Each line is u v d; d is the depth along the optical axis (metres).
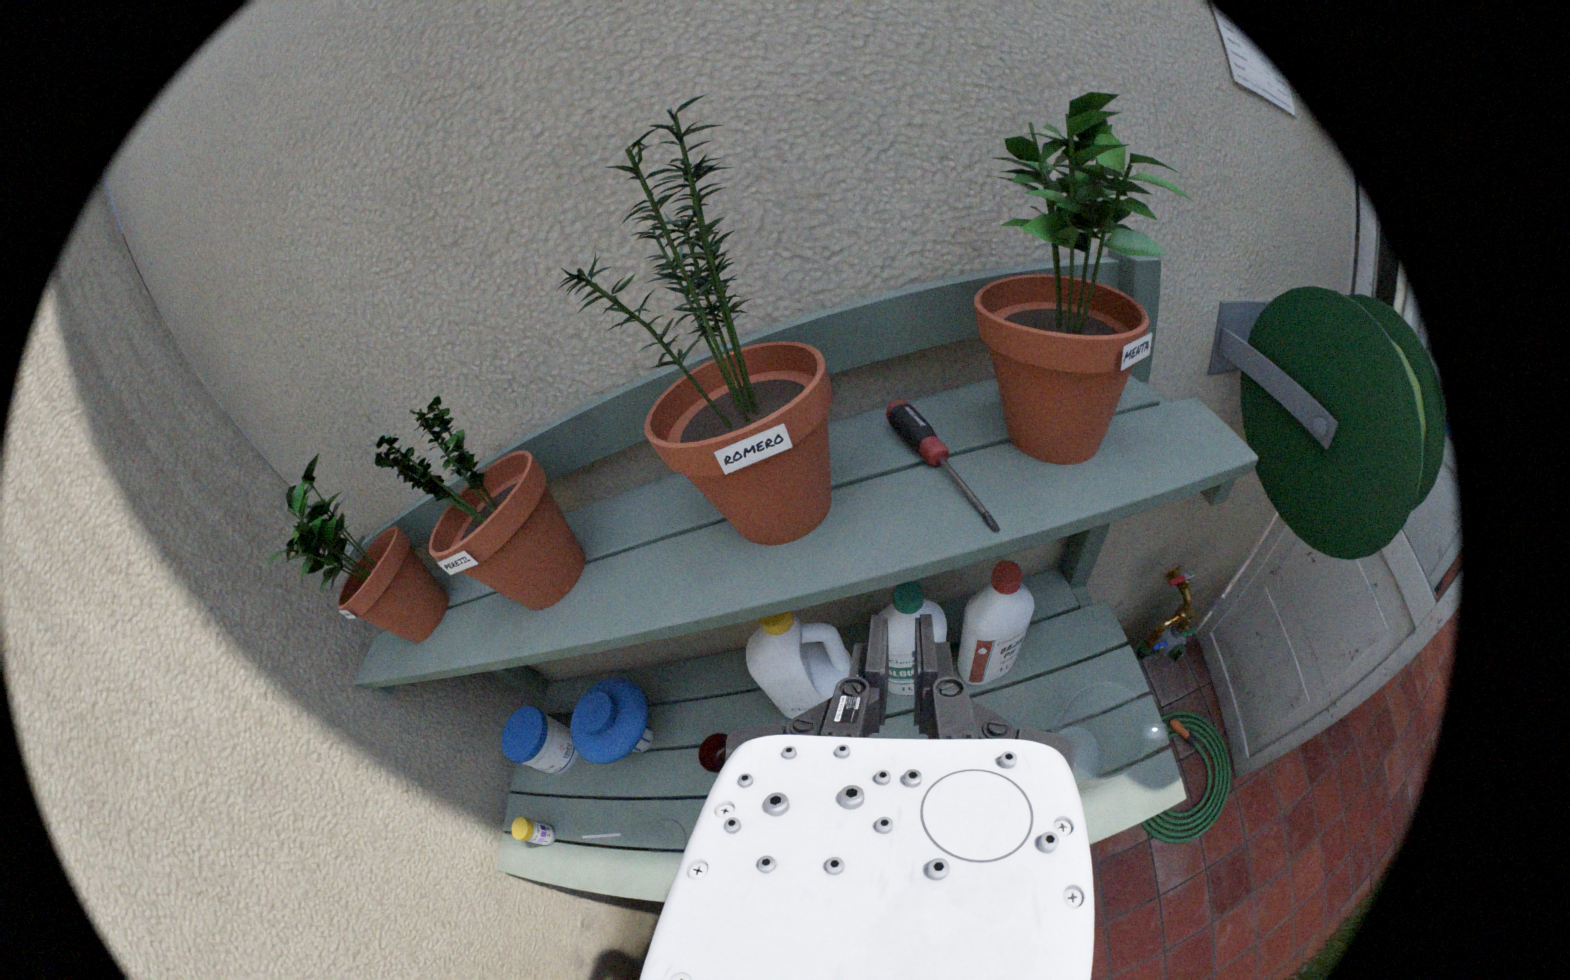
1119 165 0.101
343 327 0.317
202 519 0.309
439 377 0.388
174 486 0.257
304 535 0.354
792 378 0.318
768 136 0.235
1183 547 0.592
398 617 0.447
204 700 0.266
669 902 0.074
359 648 0.569
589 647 0.370
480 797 0.714
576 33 0.149
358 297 0.297
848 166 0.251
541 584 0.391
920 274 0.319
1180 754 0.758
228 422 0.354
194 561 0.290
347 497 0.510
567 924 0.758
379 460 0.313
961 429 0.349
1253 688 0.577
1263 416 0.238
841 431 0.414
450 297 0.322
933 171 0.243
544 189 0.259
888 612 0.492
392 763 0.559
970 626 0.470
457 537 0.396
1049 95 0.151
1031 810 0.069
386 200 0.228
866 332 0.343
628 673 0.854
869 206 0.277
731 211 0.288
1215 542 0.576
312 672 0.467
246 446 0.392
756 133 0.234
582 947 0.758
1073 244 0.163
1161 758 0.354
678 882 0.078
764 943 0.059
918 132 0.217
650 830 0.616
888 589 0.677
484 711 0.809
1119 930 0.549
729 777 0.106
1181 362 0.319
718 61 0.183
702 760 0.628
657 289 0.341
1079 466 0.269
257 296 0.246
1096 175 0.114
